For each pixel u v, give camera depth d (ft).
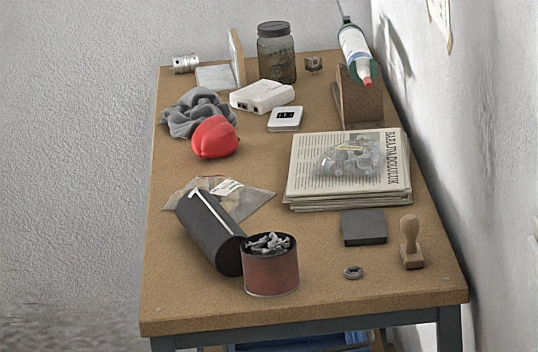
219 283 6.785
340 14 9.480
